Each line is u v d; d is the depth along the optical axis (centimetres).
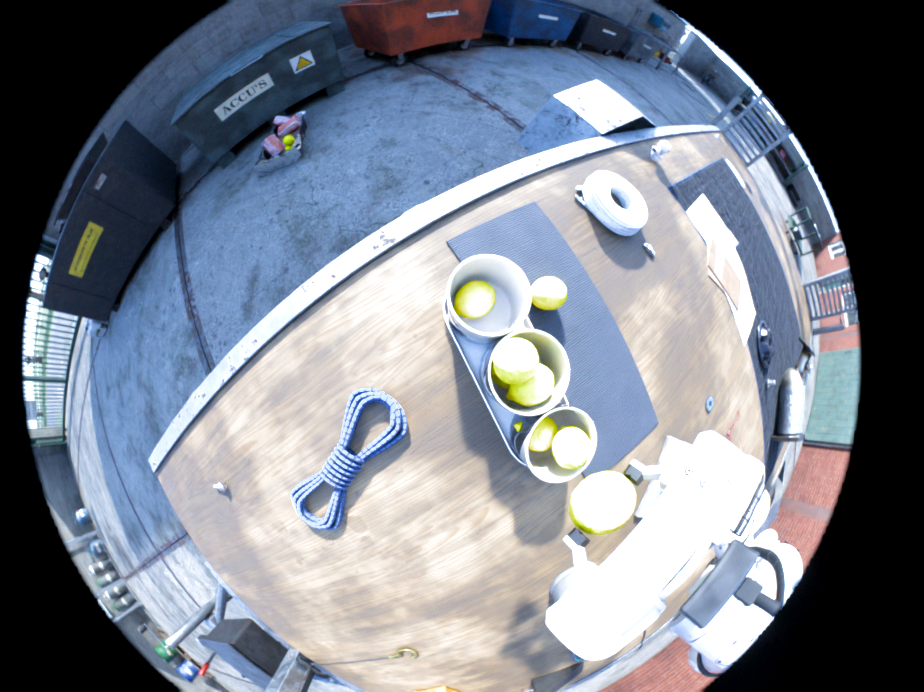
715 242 51.3
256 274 103.7
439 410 49.5
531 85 111.8
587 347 49.8
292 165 107.0
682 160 54.3
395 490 48.7
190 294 103.3
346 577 47.4
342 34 98.2
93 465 93.9
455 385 49.8
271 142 95.1
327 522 46.7
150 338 102.0
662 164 53.6
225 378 48.4
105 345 101.5
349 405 47.6
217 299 103.1
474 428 49.4
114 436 97.7
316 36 53.5
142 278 104.2
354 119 108.7
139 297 103.4
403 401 49.6
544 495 48.7
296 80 80.1
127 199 54.3
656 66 129.5
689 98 124.3
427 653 45.8
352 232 104.6
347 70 112.9
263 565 47.1
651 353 50.2
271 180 106.5
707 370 50.1
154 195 73.8
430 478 48.9
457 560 47.9
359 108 109.4
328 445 49.1
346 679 44.0
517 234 50.9
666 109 116.2
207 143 78.0
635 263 51.3
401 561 47.8
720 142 57.8
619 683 78.7
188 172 108.8
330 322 50.2
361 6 47.5
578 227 51.6
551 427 40.7
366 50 104.2
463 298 43.5
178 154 107.8
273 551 47.5
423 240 51.1
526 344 33.9
